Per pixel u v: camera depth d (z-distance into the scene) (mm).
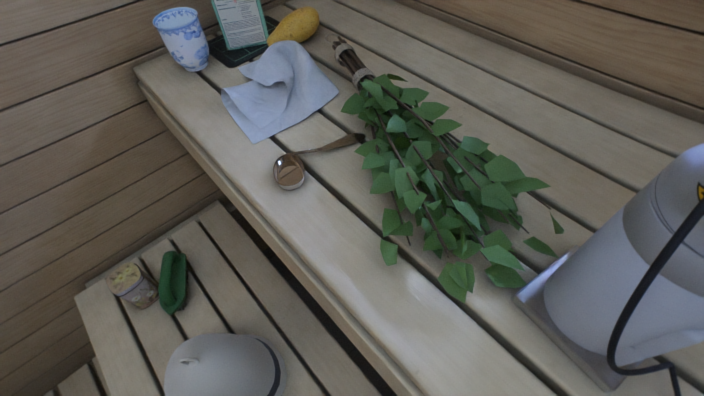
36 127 667
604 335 300
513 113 559
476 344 352
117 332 829
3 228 735
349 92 616
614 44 556
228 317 835
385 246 385
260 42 719
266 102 606
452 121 427
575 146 508
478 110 568
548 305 352
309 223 452
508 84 605
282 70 635
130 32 677
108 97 718
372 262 413
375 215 454
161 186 931
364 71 542
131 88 737
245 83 621
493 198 367
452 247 371
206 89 646
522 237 422
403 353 350
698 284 214
